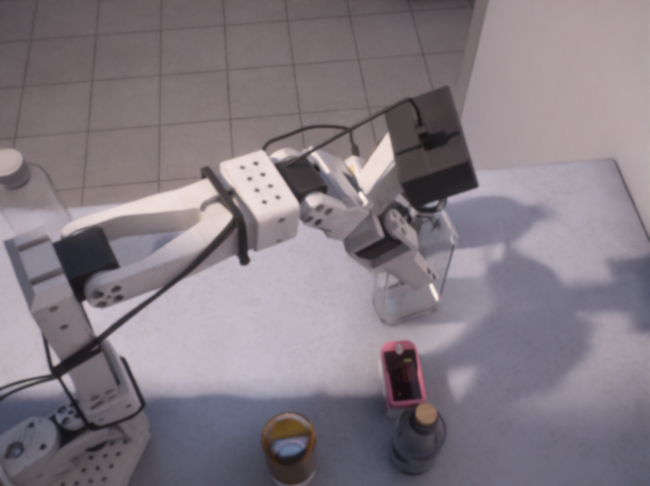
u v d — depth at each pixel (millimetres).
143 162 1884
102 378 449
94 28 2167
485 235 694
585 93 806
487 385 610
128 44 2130
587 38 788
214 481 564
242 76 2060
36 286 362
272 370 616
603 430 589
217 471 568
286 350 626
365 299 654
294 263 675
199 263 398
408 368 583
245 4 2233
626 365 621
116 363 499
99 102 2000
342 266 673
